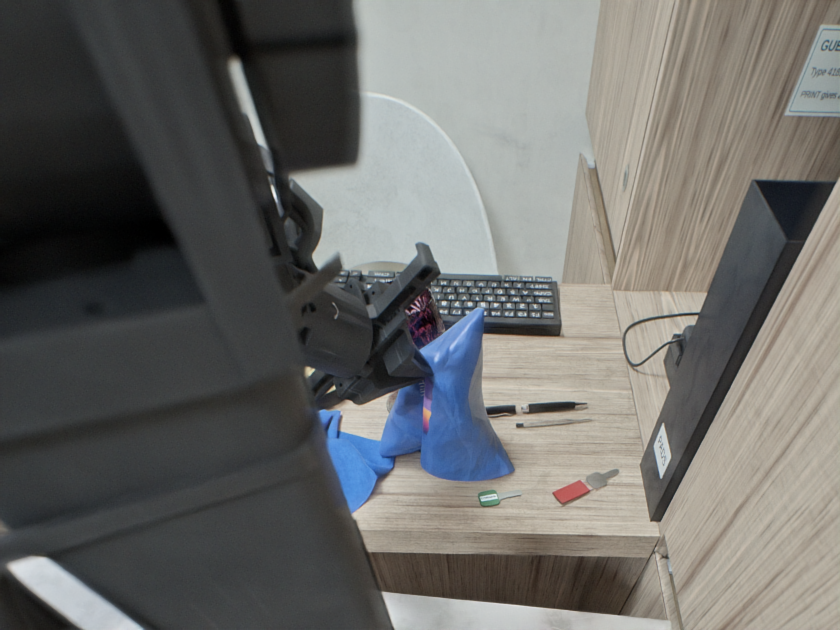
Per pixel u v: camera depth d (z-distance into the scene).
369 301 0.356
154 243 0.060
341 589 0.112
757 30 0.510
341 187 1.029
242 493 0.079
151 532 0.080
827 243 0.267
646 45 0.594
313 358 0.332
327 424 0.578
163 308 0.053
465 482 0.546
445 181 0.991
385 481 0.545
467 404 0.480
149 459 0.070
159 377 0.057
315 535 0.095
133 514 0.074
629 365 0.652
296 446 0.078
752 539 0.337
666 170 0.613
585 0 0.860
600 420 0.599
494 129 1.011
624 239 0.680
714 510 0.394
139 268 0.057
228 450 0.073
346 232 1.090
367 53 0.919
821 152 0.596
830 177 0.617
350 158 0.058
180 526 0.082
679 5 0.496
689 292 0.739
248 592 0.102
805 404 0.283
